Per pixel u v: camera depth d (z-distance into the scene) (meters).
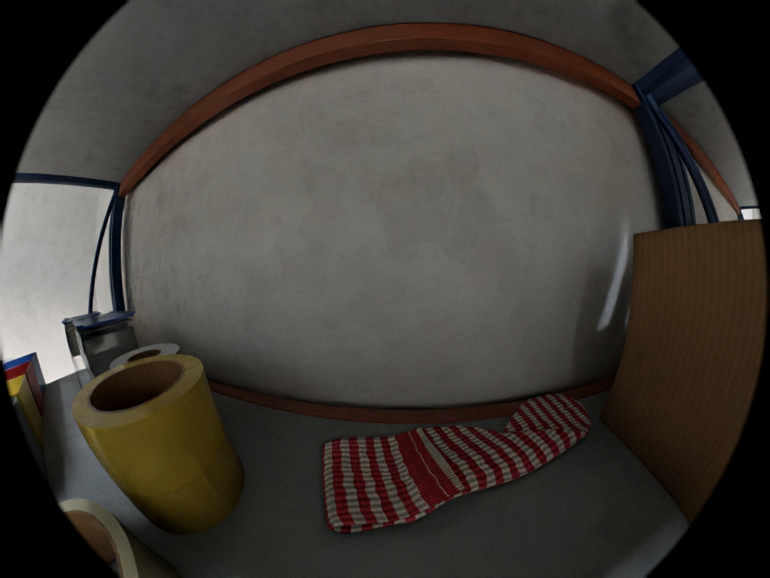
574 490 0.064
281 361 0.240
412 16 0.109
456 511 0.083
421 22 0.118
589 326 0.181
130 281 0.299
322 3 0.081
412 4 0.090
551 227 0.177
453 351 0.209
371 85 0.181
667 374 0.050
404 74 0.173
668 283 0.057
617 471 0.055
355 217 0.205
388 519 0.077
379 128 0.189
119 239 0.264
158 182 0.247
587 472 0.071
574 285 0.180
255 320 0.238
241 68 0.147
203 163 0.225
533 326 0.193
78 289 0.304
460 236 0.194
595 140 0.144
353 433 0.169
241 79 0.157
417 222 0.198
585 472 0.072
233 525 0.060
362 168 0.197
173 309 0.269
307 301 0.224
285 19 0.092
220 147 0.217
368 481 0.104
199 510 0.051
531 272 0.187
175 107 0.152
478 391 0.210
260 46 0.122
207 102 0.168
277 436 0.158
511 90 0.156
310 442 0.155
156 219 0.256
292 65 0.151
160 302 0.276
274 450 0.140
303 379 0.239
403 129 0.185
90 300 0.188
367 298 0.214
